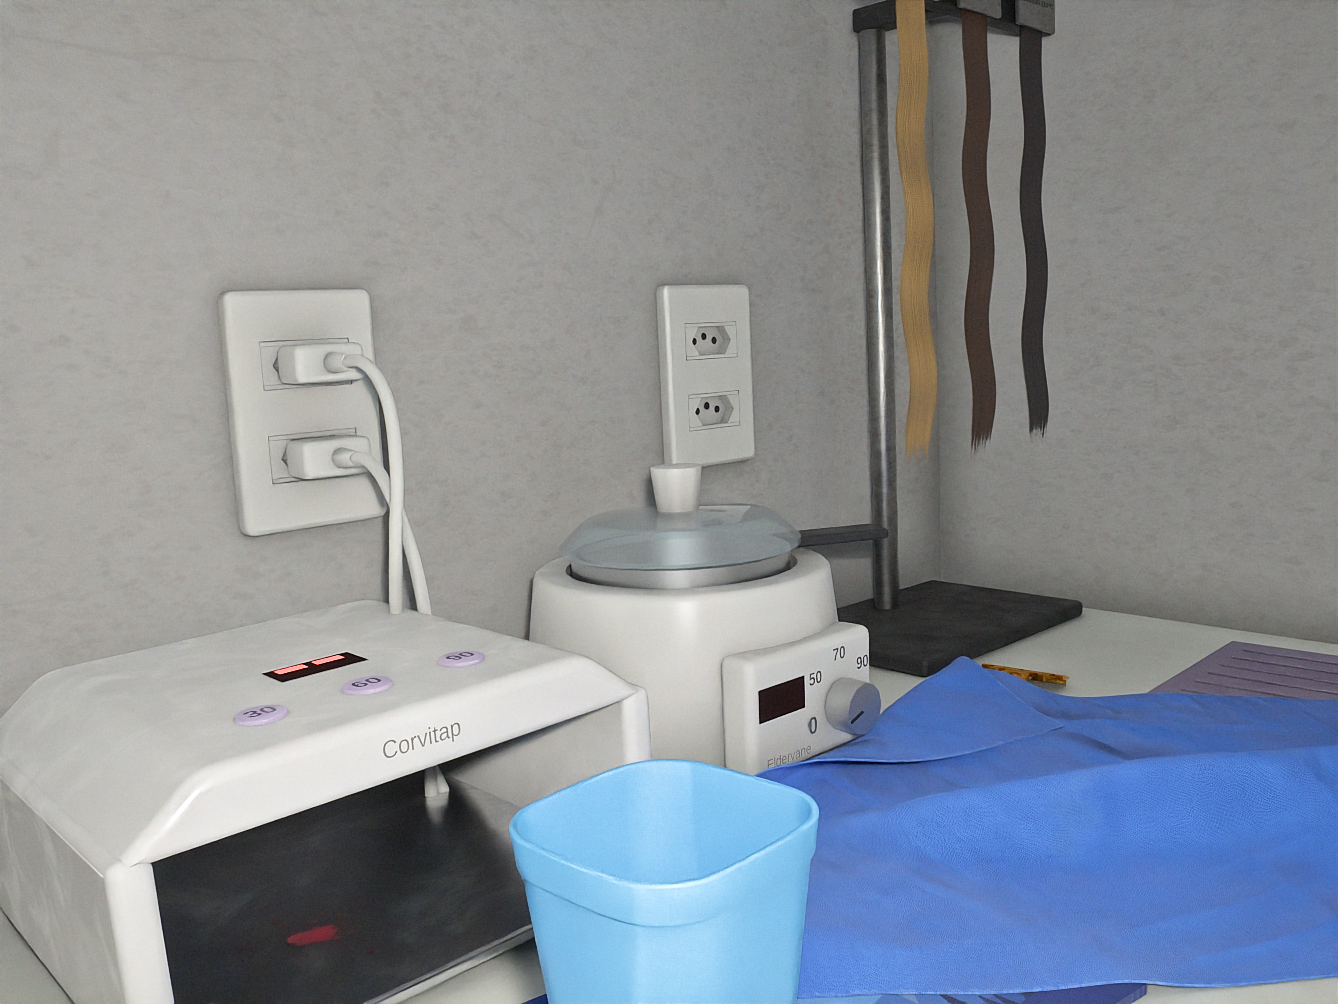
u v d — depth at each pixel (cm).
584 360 72.0
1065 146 86.2
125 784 35.6
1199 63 78.1
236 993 37.9
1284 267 75.9
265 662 45.2
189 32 54.3
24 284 50.4
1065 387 89.0
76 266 51.8
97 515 53.2
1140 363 84.3
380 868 46.6
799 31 82.9
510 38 66.5
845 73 86.6
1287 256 75.7
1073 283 87.3
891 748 56.8
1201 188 79.3
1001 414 93.4
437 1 63.1
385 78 61.4
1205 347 80.6
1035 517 92.4
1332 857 44.2
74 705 41.8
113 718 39.6
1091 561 89.3
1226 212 78.2
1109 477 87.3
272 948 40.7
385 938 41.0
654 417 76.2
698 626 53.9
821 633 56.9
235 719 38.0
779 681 53.8
